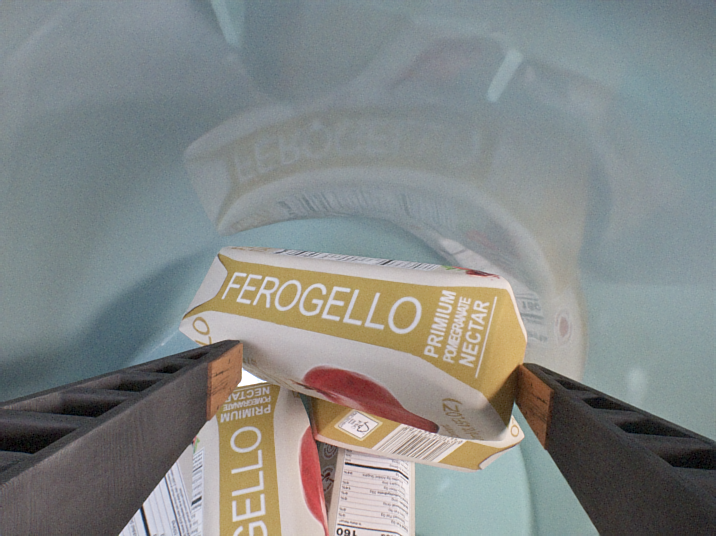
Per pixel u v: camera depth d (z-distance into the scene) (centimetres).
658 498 6.6
